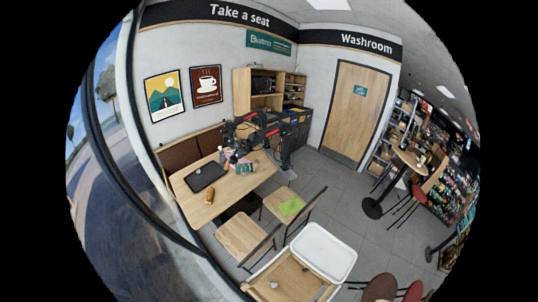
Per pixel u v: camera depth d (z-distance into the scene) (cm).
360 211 157.3
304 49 182.9
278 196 125.3
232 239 86.4
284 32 145.0
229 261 102.6
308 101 242.3
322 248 58.1
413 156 95.7
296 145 256.8
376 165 203.6
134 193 31.6
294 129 219.6
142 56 43.3
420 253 65.5
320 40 151.3
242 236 89.6
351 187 198.0
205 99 130.5
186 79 99.6
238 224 97.9
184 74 94.4
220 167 111.8
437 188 104.2
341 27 110.7
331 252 55.6
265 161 123.7
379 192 186.7
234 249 79.9
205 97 129.1
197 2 35.8
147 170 105.5
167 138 115.2
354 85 164.2
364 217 148.1
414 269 50.4
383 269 78.1
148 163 104.3
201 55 94.6
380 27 60.2
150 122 90.0
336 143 243.1
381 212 149.5
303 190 190.9
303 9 92.0
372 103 157.4
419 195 83.2
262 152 136.0
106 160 16.5
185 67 90.3
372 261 92.8
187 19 48.8
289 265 65.3
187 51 79.6
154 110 87.5
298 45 182.6
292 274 60.1
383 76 119.2
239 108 160.3
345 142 227.9
